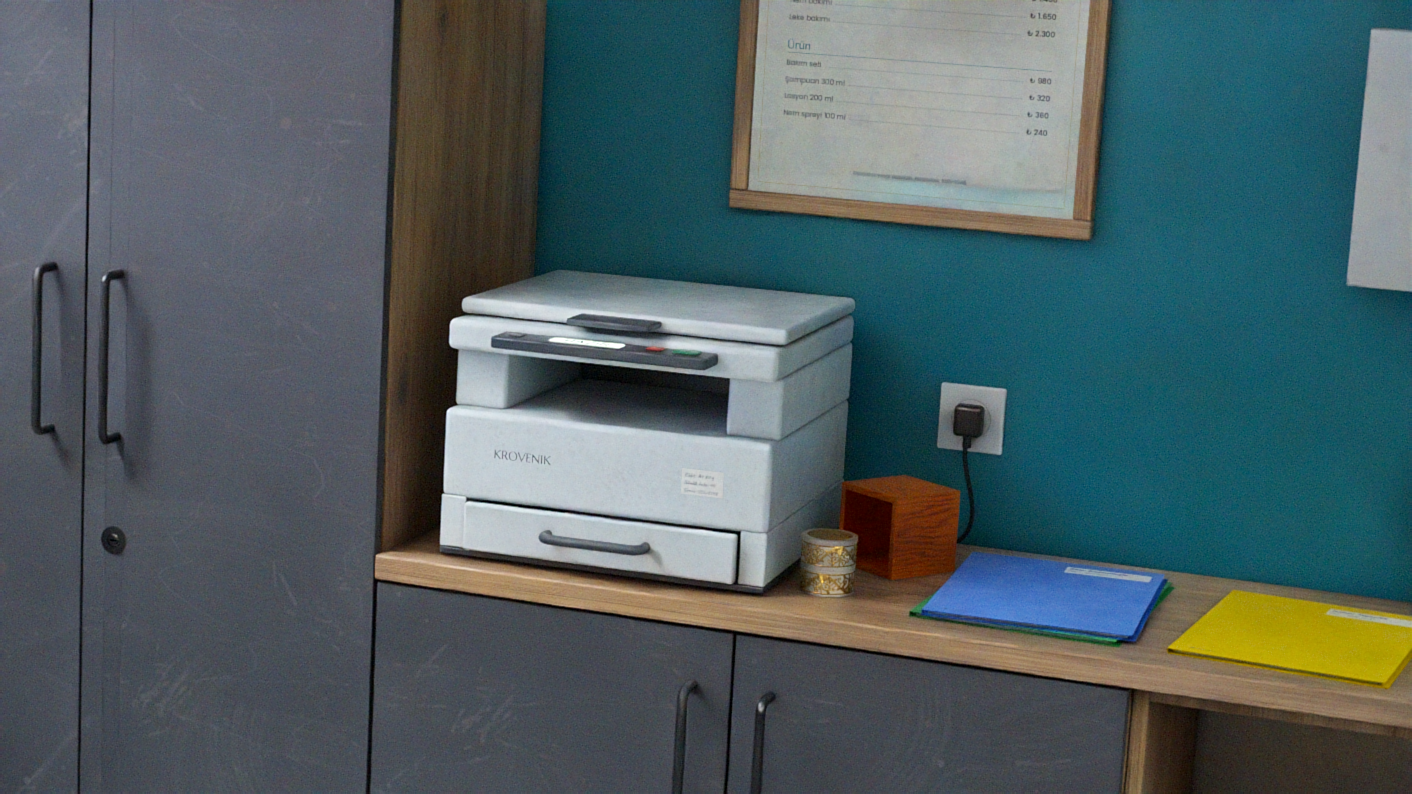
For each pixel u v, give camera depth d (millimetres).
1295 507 3239
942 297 3346
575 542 3051
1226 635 2965
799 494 3150
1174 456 3279
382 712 3169
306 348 3131
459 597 3113
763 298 3269
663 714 3049
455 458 3125
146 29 3140
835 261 3385
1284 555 3252
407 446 3192
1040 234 3272
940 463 3379
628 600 3037
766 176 3383
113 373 3223
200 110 3132
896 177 3327
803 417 3130
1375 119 3075
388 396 3127
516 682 3105
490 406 3135
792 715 2997
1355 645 2953
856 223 3369
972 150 3291
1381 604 3176
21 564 3307
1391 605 3174
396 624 3146
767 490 3019
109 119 3174
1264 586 3234
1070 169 3254
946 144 3300
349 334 3110
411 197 3126
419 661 3143
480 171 3307
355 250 3092
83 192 3200
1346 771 3245
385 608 3147
